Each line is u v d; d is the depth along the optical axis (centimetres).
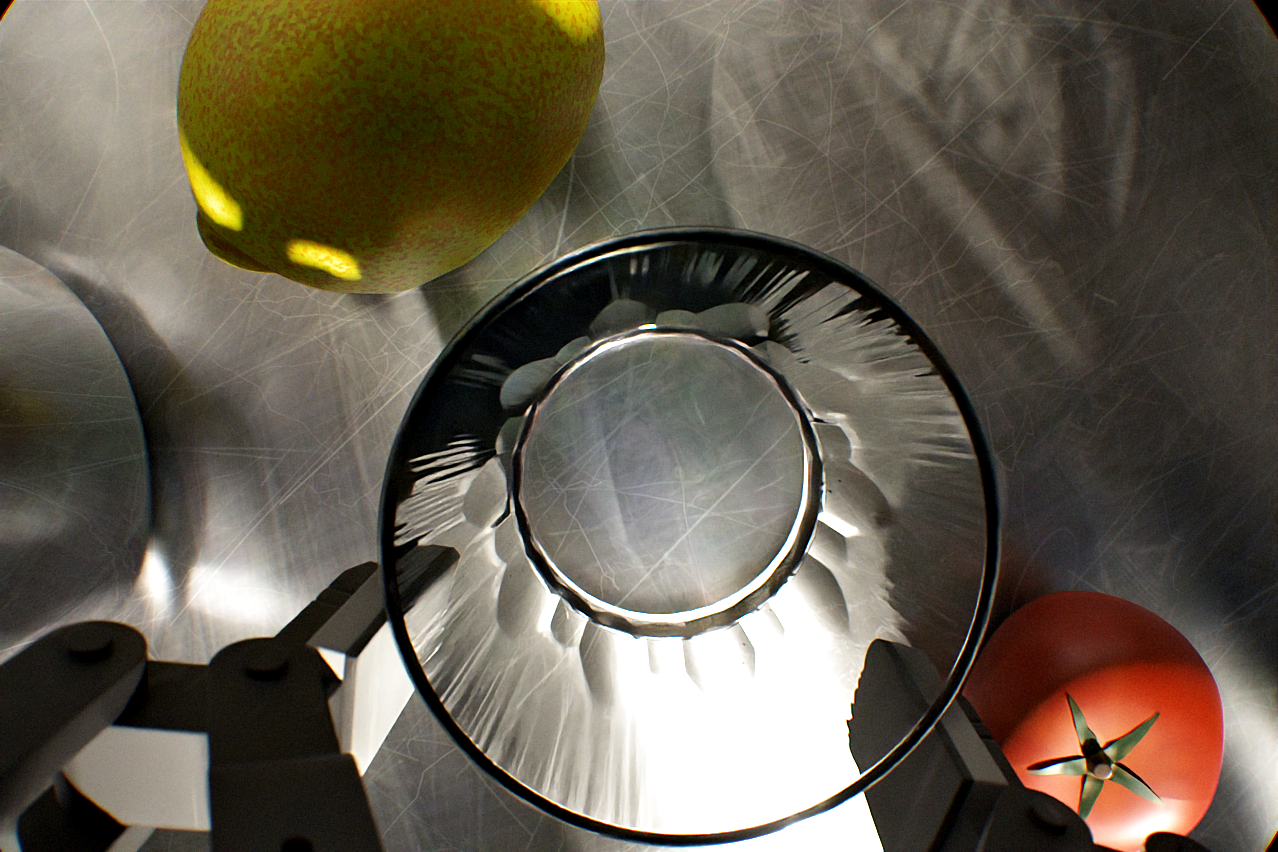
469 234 12.7
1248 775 18.2
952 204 16.9
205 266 16.7
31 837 5.7
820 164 16.8
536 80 11.1
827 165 16.8
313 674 7.0
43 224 16.5
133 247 16.6
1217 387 17.4
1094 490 17.4
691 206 16.8
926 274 17.0
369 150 10.4
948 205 16.9
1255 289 17.2
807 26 16.6
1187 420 17.4
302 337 16.8
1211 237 17.1
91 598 13.6
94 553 13.4
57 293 14.4
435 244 12.3
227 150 10.3
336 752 6.0
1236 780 18.1
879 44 16.7
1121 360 17.3
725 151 16.8
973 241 17.0
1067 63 16.7
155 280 16.7
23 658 5.8
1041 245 17.0
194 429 16.9
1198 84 16.8
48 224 16.5
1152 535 17.6
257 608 17.2
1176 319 17.2
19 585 10.9
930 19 16.6
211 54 10.0
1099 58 16.8
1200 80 16.8
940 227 17.0
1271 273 17.2
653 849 17.8
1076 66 16.8
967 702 10.2
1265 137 16.9
